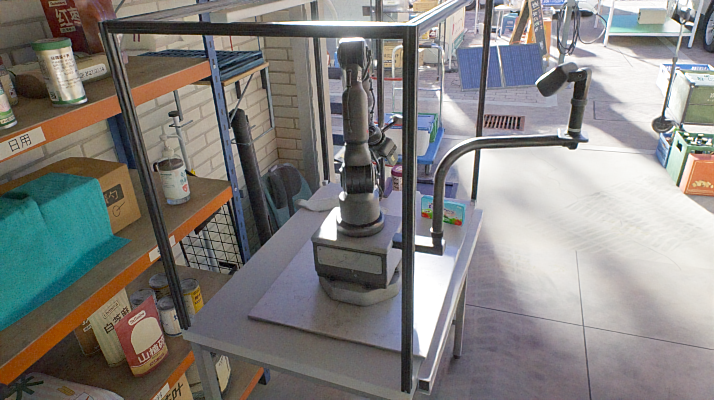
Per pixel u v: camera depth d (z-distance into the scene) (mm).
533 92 5579
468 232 1575
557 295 2409
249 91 2470
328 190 1887
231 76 1539
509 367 2019
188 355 1463
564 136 1046
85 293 1099
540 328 2211
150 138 1848
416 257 1439
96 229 1271
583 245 2791
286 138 2778
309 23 741
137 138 986
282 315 1238
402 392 1023
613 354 2056
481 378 1975
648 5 11639
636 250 2723
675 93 4029
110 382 1380
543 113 4902
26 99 1088
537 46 5875
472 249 1532
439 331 1181
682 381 1917
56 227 1148
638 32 7372
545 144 1055
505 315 2298
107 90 1128
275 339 1178
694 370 1962
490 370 2009
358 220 1214
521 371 1997
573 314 2283
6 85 1010
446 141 4338
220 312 1276
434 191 1116
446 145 4253
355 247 1199
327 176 1923
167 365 1427
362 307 1251
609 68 6407
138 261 1217
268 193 2374
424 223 1632
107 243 1285
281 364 1135
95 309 1105
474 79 5768
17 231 1032
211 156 2232
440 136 4003
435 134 3969
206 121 2163
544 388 1917
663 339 2118
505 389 1921
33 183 1240
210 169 2232
